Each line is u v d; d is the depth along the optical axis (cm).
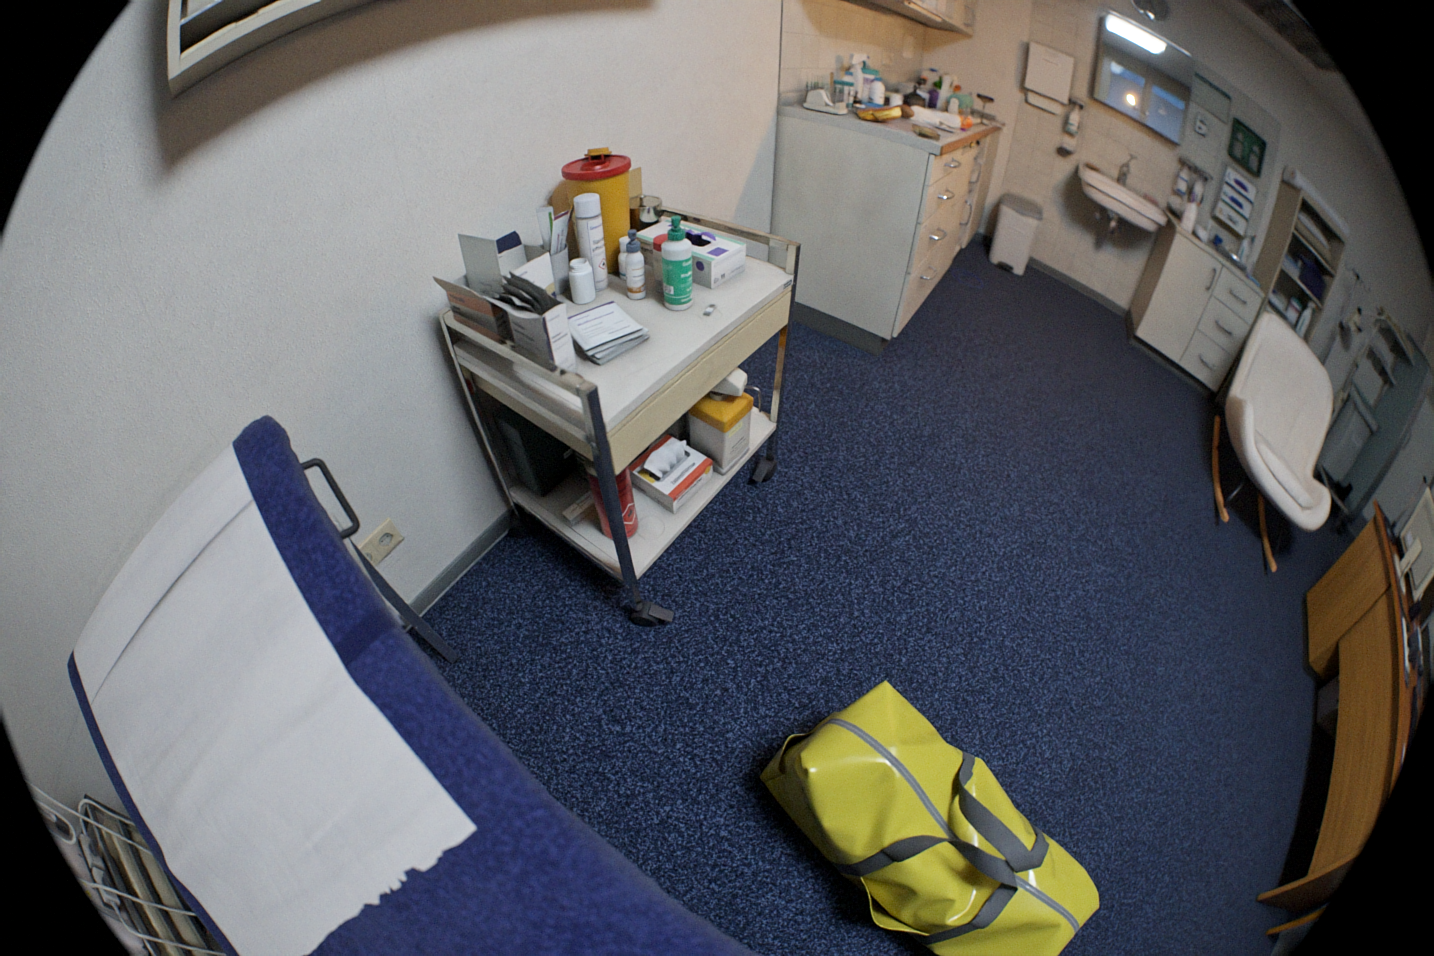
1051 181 226.8
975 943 55.0
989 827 60.4
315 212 57.9
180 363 45.8
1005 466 160.1
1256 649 100.4
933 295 232.2
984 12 172.1
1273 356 118.9
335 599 47.8
